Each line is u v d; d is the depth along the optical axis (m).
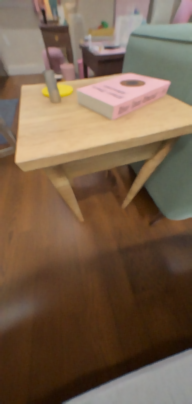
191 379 0.221
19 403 0.342
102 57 1.016
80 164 0.228
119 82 0.249
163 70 0.308
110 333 0.405
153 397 0.212
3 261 0.533
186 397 0.212
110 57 1.030
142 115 0.212
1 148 1.031
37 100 0.262
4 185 0.790
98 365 0.370
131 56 0.415
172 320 0.421
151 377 0.222
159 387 0.217
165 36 0.295
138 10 1.992
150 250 0.547
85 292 0.465
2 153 0.784
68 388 0.351
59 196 0.732
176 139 0.245
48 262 0.527
